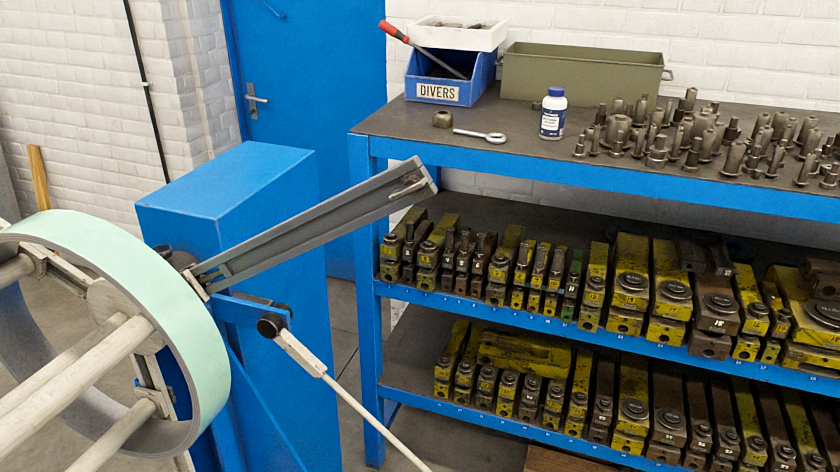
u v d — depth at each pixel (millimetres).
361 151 1446
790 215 1172
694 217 1932
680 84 1748
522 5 1796
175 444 971
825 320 1263
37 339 1064
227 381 926
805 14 1559
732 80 1695
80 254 782
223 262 836
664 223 1978
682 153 1321
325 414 1711
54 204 3090
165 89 2445
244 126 2862
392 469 2091
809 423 1675
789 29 1587
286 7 2502
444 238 1607
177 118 2501
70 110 2705
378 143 1422
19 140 2931
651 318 1402
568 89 1634
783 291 1402
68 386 685
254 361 1254
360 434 2232
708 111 1402
